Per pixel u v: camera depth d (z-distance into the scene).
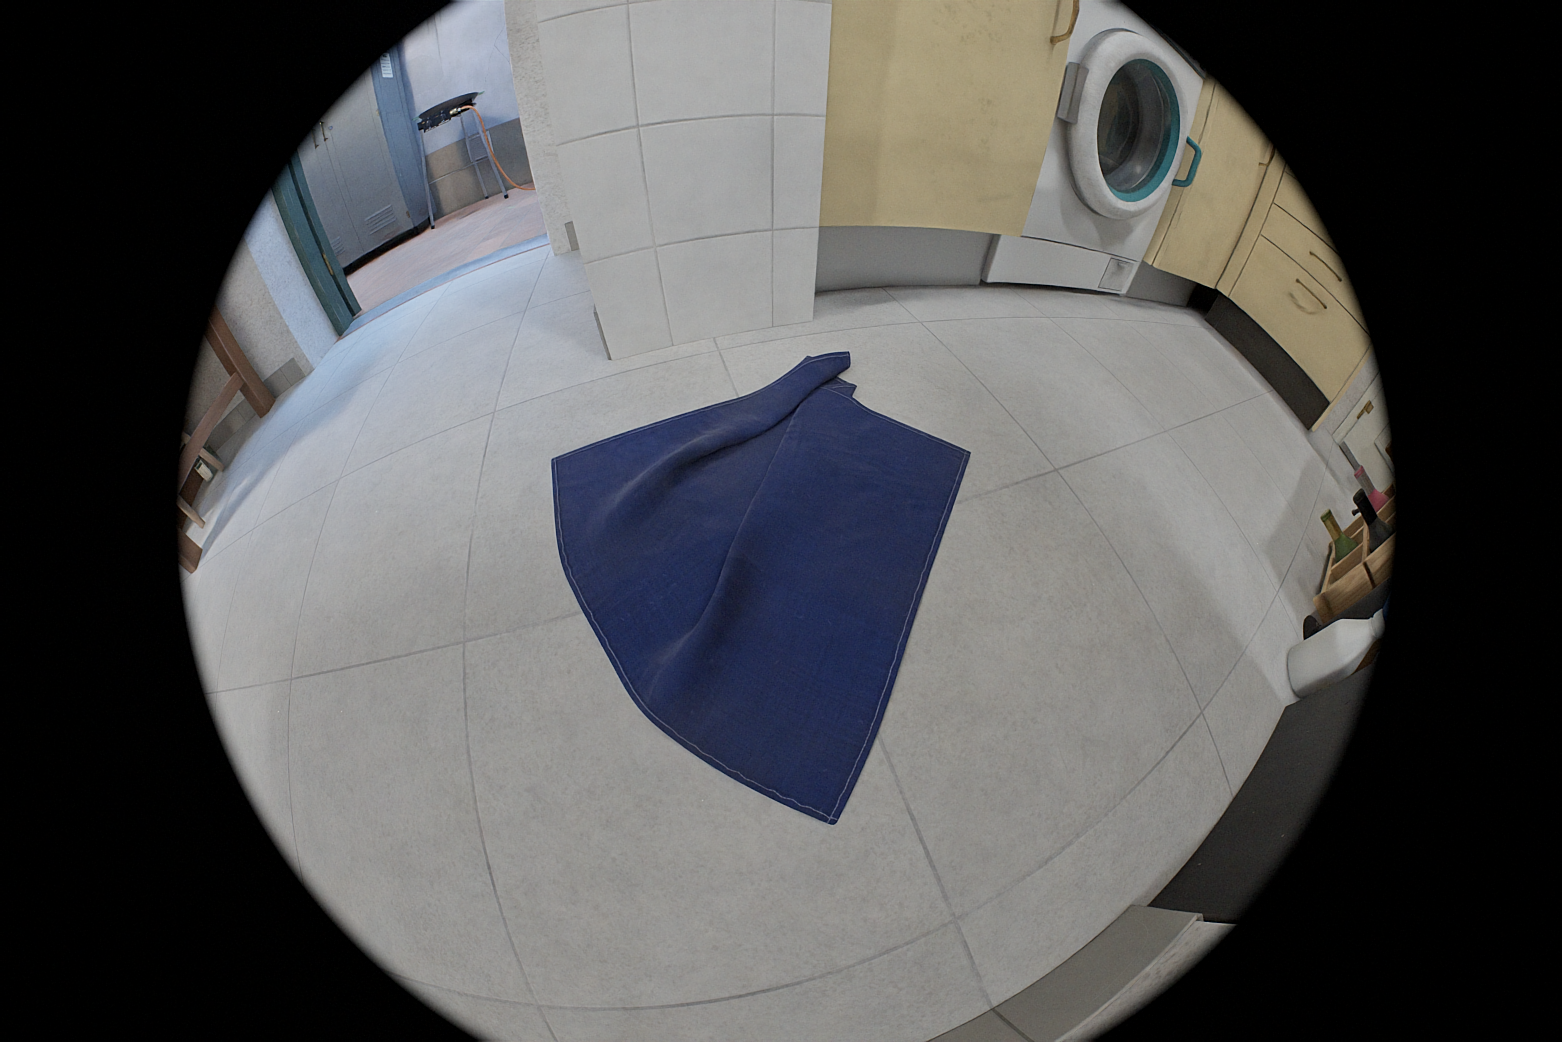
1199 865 0.146
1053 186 0.519
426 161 1.401
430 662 0.277
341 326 0.729
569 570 0.337
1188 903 0.116
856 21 0.243
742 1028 0.133
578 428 0.444
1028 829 0.219
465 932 0.144
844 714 0.277
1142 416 0.504
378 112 0.747
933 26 0.249
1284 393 0.680
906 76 0.313
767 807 0.240
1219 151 0.356
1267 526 0.385
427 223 1.757
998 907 0.185
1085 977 0.111
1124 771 0.234
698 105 0.291
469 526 0.362
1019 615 0.323
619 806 0.233
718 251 0.448
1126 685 0.278
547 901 0.180
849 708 0.279
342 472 0.408
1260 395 0.661
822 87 0.302
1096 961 0.121
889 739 0.268
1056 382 0.529
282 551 0.320
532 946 0.154
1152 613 0.317
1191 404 0.551
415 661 0.275
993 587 0.339
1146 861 0.180
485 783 0.226
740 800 0.242
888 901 0.198
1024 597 0.333
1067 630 0.313
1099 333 0.658
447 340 0.603
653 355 0.527
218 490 0.386
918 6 0.224
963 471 0.413
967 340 0.575
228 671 0.190
